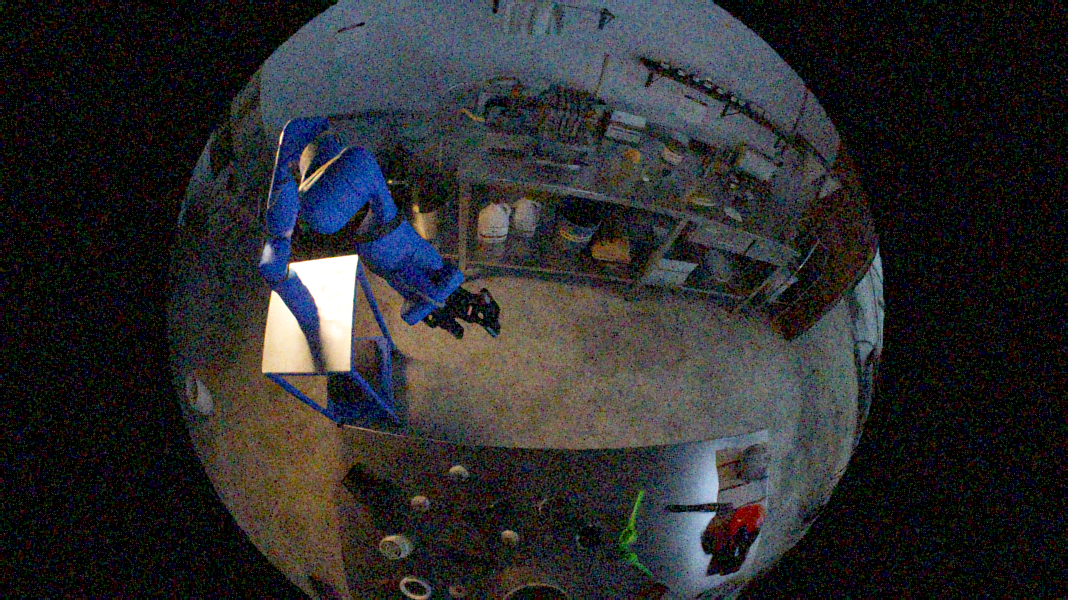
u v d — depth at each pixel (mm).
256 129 2850
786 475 1764
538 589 710
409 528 760
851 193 1275
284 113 1490
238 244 2012
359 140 1464
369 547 699
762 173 1759
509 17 1054
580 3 1077
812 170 1446
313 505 1344
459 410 1784
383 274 396
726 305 2413
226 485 1113
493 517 819
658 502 886
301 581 939
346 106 1602
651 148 1724
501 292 2159
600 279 2320
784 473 1774
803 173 1573
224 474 1160
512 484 874
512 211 1973
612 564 773
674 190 1560
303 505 1322
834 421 2043
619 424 1868
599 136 1680
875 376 1957
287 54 992
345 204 321
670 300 2335
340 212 323
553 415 1846
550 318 2125
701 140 1787
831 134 1159
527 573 741
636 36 1225
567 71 1502
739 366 2169
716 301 2412
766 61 995
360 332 1892
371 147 1441
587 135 1462
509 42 1343
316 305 1003
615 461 941
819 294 1944
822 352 2412
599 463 933
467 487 851
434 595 655
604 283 2310
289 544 1124
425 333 1958
